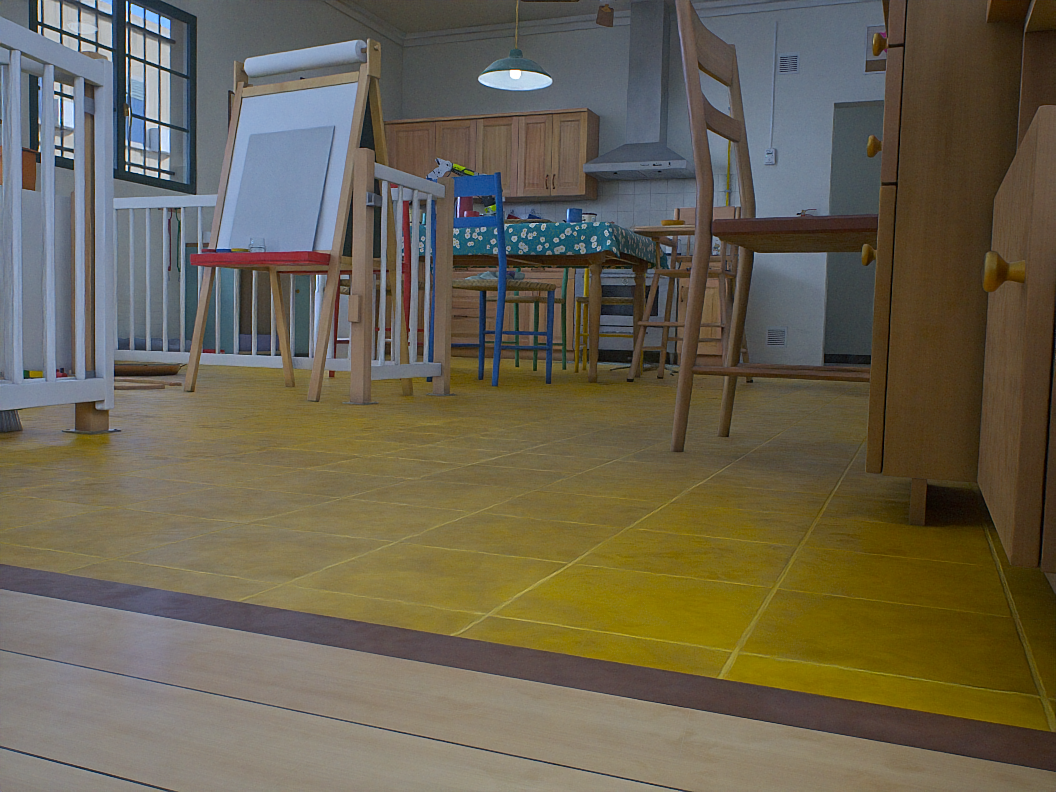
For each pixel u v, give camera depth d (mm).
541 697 609
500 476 1542
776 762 525
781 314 8235
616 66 8666
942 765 527
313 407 2777
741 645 724
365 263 2914
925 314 1204
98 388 1937
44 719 555
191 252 6785
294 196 3159
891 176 1212
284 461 1646
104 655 664
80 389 1881
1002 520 814
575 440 2098
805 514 1278
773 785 497
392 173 3057
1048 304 717
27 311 3936
